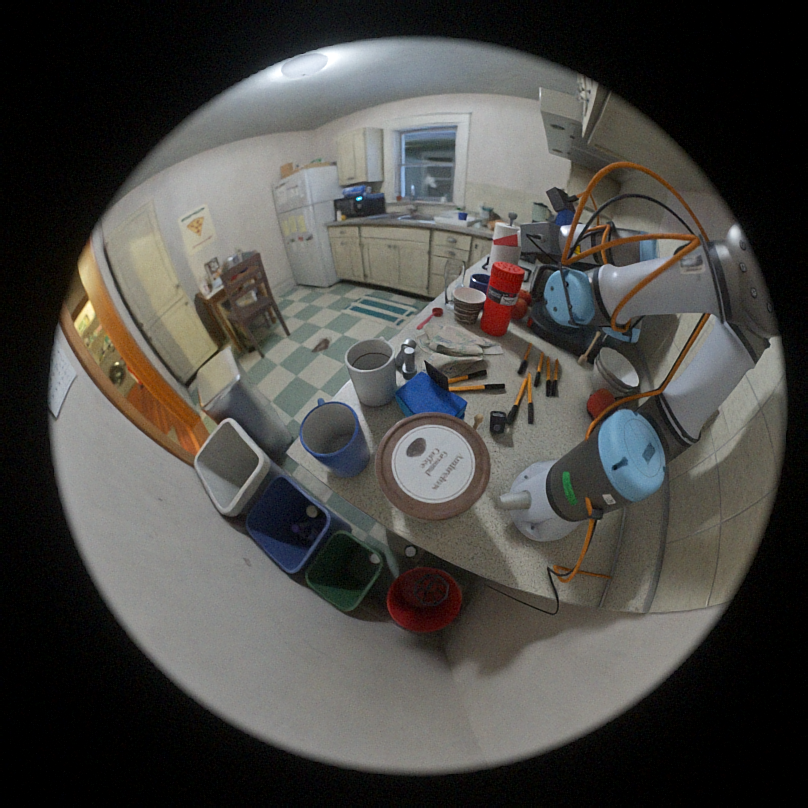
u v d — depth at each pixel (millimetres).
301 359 1797
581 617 203
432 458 205
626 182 343
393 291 2481
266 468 695
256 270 1339
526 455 345
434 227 1545
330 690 147
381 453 206
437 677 319
